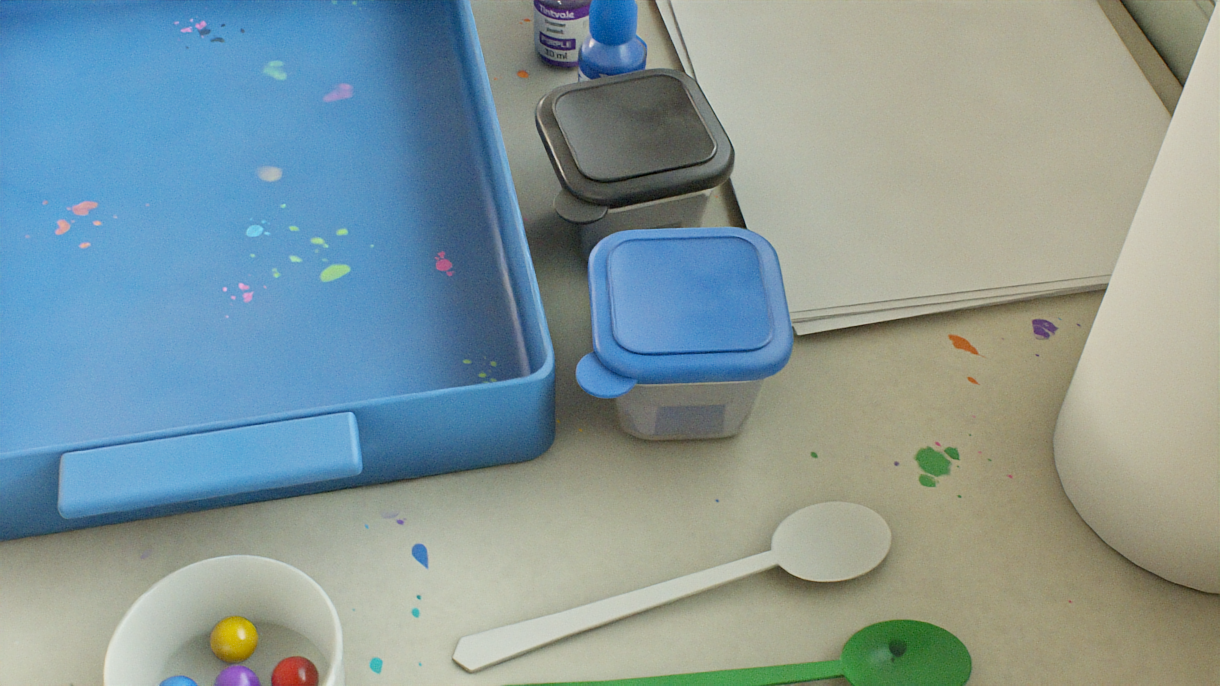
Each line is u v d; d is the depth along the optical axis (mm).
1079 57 723
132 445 508
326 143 683
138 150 679
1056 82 710
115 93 705
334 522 548
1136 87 708
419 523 548
